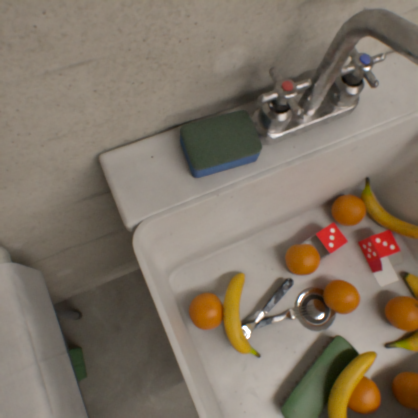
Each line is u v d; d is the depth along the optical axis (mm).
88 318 1208
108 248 874
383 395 668
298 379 666
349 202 717
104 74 335
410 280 723
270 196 546
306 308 707
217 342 677
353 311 714
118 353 1180
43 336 546
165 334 1210
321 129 481
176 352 378
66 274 928
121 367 1167
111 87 356
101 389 1143
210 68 396
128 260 1085
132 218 422
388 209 776
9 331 500
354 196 729
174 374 1172
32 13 252
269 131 446
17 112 332
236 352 674
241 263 729
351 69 412
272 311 703
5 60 277
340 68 380
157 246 517
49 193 498
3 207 480
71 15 266
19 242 609
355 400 604
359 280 736
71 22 271
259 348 679
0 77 289
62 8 258
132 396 1143
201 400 373
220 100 466
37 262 744
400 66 526
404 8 453
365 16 310
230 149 425
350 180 689
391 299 694
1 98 309
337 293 659
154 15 298
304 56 456
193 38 342
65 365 589
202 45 356
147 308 1233
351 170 621
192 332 679
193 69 385
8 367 486
